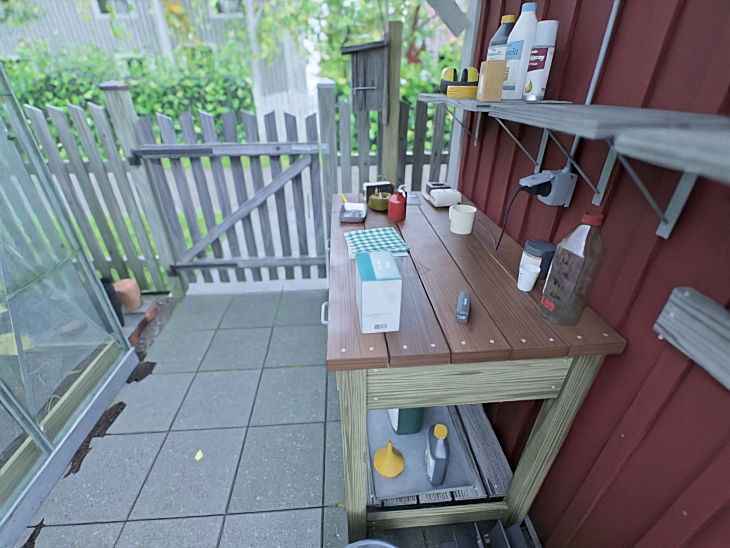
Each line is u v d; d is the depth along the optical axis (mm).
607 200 731
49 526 1137
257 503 1202
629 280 677
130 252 2191
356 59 1502
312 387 1664
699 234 553
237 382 1693
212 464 1325
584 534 856
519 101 838
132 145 1870
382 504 1197
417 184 2103
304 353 1872
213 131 1906
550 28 761
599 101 756
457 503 1199
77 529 1125
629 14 666
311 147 1943
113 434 1445
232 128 1906
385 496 1046
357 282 719
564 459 930
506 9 1146
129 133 1838
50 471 1242
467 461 1138
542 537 1049
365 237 1101
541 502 1050
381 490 1090
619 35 692
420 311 760
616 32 700
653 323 644
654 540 636
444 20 1401
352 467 857
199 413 1533
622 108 617
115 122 1806
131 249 2181
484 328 707
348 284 863
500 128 1214
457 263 961
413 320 732
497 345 661
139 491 1238
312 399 1601
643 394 653
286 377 1721
